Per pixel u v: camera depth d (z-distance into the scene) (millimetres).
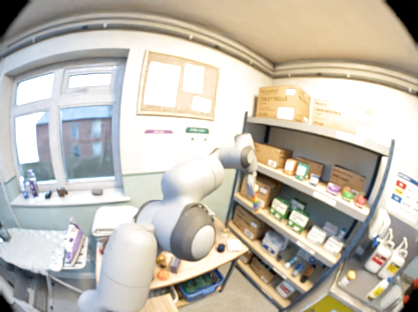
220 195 1405
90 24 334
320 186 781
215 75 958
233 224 1542
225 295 1065
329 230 743
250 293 1075
